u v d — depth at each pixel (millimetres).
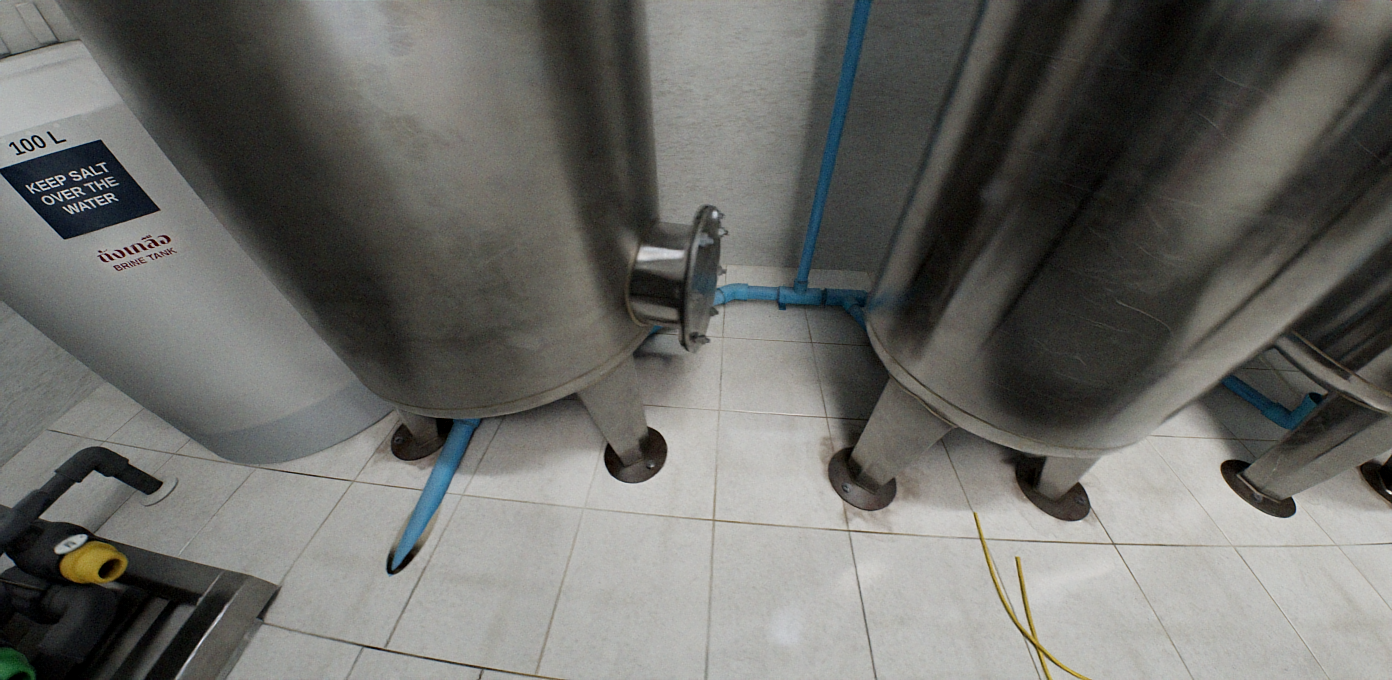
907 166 862
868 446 565
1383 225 199
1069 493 581
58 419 663
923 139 819
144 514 538
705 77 775
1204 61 196
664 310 461
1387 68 154
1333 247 212
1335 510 542
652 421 692
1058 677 417
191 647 373
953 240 368
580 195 341
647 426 679
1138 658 425
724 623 466
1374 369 442
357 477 602
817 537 543
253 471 604
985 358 378
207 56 188
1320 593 457
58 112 287
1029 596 481
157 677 349
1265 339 273
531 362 408
